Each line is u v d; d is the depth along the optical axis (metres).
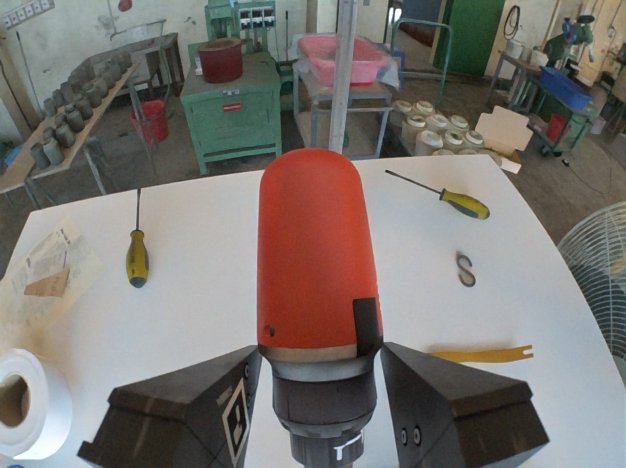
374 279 0.136
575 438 0.232
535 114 2.498
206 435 0.067
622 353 0.308
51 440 0.208
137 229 0.432
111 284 0.396
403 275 0.425
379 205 0.515
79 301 0.371
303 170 0.135
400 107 1.816
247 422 0.107
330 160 0.139
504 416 0.051
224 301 0.393
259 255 0.141
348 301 0.121
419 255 0.448
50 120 1.120
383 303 0.396
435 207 0.516
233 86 1.499
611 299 0.365
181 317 0.373
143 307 0.377
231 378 0.097
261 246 0.140
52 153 0.799
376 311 0.128
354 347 0.116
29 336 0.316
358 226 0.136
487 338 0.355
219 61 1.416
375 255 0.448
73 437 0.238
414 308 0.391
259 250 0.142
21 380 0.249
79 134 0.986
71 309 0.360
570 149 2.115
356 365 0.122
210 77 1.497
